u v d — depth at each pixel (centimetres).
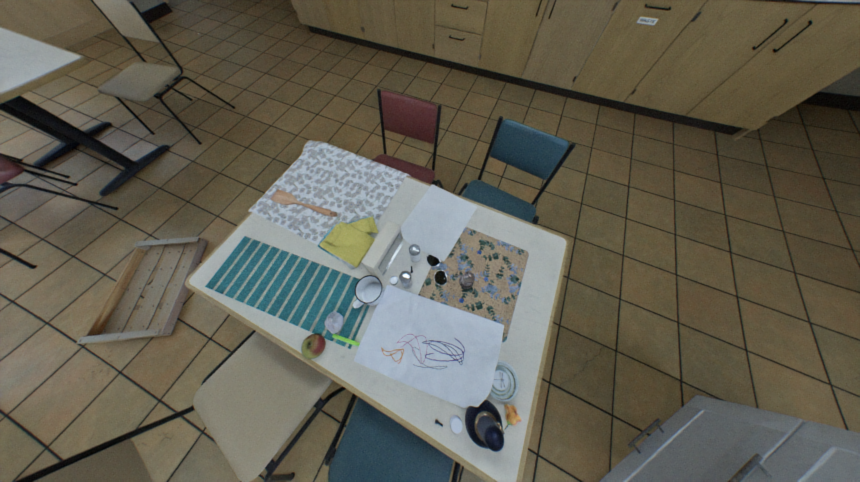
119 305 154.6
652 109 220.6
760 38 160.8
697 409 119.9
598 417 124.1
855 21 145.8
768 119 190.0
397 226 81.1
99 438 125.6
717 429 107.2
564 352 137.7
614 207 181.8
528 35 207.8
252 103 246.6
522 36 210.2
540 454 118.0
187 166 208.4
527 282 83.4
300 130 227.2
